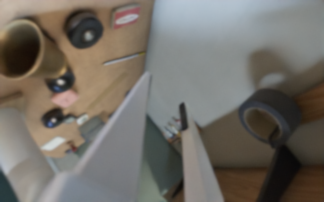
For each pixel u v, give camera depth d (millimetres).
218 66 457
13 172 333
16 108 420
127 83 851
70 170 2181
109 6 396
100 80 649
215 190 93
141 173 1175
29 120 530
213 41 420
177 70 626
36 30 269
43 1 280
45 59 282
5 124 366
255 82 393
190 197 89
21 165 341
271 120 394
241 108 360
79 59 476
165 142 1272
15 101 399
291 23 262
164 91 824
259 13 295
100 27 368
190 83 609
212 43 427
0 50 272
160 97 909
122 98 978
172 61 617
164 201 1134
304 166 397
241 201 477
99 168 53
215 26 389
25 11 270
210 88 538
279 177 388
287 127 289
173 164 1227
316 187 311
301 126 356
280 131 337
